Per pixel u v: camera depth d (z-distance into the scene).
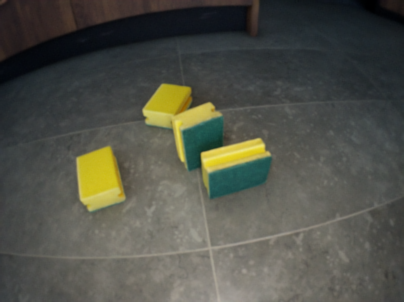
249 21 0.798
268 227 0.376
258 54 0.729
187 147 0.404
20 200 0.418
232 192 0.417
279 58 0.713
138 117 0.554
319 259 0.332
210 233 0.376
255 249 0.354
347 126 0.514
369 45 0.859
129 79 0.664
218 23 0.826
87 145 0.507
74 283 0.318
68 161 0.481
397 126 0.513
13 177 0.458
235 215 0.393
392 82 0.658
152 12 0.755
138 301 0.306
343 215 0.376
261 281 0.321
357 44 0.846
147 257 0.352
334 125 0.516
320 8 1.195
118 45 0.831
